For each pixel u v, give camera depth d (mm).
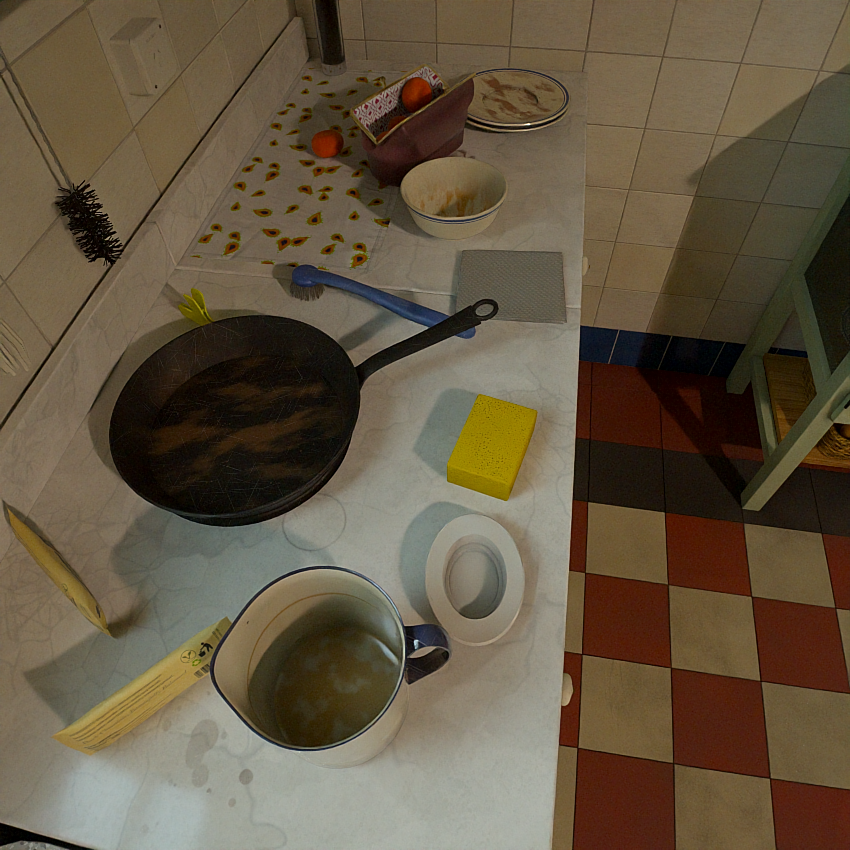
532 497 648
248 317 750
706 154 1320
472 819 481
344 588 492
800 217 1393
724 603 1458
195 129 935
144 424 704
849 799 1206
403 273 858
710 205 1415
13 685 550
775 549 1532
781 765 1250
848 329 1220
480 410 671
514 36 1201
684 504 1615
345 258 879
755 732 1290
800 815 1195
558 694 534
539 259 852
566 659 1397
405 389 738
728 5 1085
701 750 1275
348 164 1019
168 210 842
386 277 854
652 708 1329
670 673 1370
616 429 1760
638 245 1540
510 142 1046
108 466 688
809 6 1059
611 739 1296
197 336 744
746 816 1200
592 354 1880
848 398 1193
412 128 885
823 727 1288
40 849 474
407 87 954
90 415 731
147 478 657
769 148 1281
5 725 530
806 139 1250
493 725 522
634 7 1119
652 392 1835
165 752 516
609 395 1832
